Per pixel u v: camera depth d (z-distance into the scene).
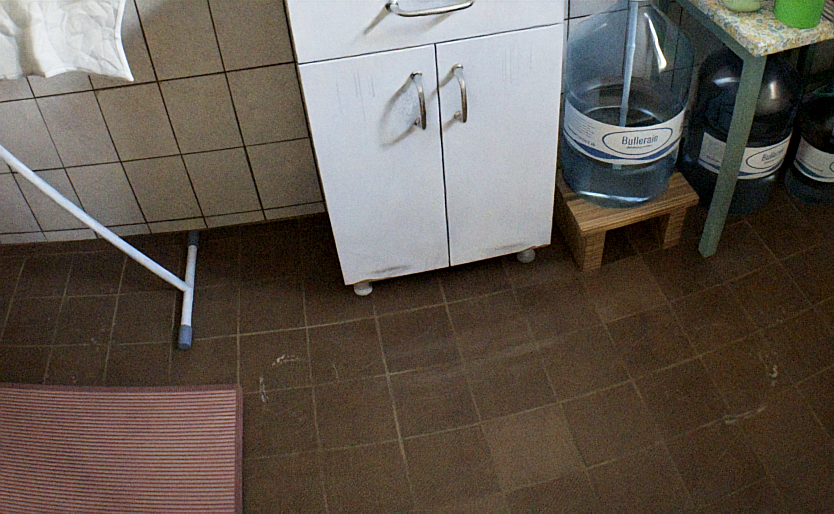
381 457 0.984
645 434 0.974
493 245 1.296
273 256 1.459
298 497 0.906
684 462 0.905
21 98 1.291
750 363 1.069
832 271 1.232
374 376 1.152
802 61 1.666
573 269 1.370
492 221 1.263
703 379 1.059
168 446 0.980
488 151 1.180
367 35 1.028
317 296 1.346
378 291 1.354
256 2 1.317
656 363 1.114
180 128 1.406
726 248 1.360
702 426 0.967
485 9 1.051
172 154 1.432
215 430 1.023
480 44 1.077
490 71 1.104
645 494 0.863
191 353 1.194
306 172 1.526
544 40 1.100
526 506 0.875
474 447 0.994
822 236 1.334
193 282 1.360
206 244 1.493
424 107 1.054
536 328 1.233
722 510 0.802
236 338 1.237
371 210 1.187
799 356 1.055
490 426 1.032
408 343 1.223
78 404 1.041
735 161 1.216
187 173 1.463
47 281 1.350
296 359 1.190
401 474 0.950
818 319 1.125
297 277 1.398
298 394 1.112
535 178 1.235
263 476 0.942
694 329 1.173
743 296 1.226
